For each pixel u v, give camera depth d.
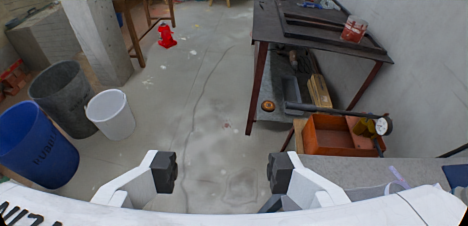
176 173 0.099
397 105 0.747
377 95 0.908
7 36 1.445
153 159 0.088
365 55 0.775
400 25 0.729
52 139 0.881
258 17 0.970
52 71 1.120
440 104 0.507
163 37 2.124
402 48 0.723
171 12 2.424
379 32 0.899
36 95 0.993
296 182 0.084
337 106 1.372
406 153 0.652
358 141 0.671
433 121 0.533
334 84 1.456
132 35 1.616
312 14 1.089
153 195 0.085
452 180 0.297
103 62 1.472
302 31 0.884
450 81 0.467
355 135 0.691
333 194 0.067
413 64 0.655
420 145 0.582
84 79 1.132
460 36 0.416
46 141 0.828
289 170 0.086
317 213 0.051
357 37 0.788
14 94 1.514
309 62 1.760
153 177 0.084
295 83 1.502
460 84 0.425
